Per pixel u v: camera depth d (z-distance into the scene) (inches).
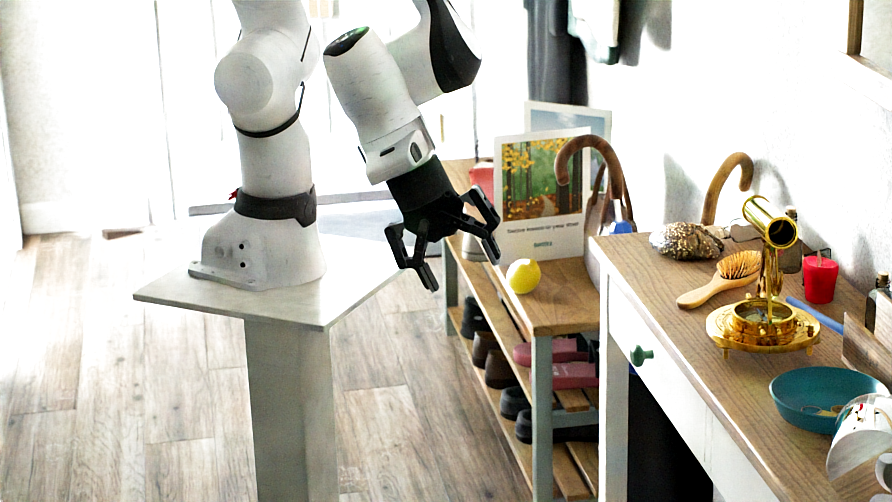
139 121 195.73
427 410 149.18
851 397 77.85
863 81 87.04
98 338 166.69
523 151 129.34
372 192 204.54
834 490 70.55
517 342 135.87
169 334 167.25
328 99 199.92
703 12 115.26
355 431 145.50
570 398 125.53
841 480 68.69
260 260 96.19
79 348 164.39
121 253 190.27
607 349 102.28
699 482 114.69
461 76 80.30
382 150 78.13
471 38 80.67
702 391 81.12
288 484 102.21
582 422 124.85
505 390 140.23
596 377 126.75
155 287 96.93
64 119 193.89
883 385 76.50
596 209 126.26
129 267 185.85
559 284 128.09
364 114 78.07
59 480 138.11
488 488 135.08
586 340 131.26
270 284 96.26
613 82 140.91
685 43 119.97
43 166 195.40
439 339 164.45
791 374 78.23
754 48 105.70
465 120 203.11
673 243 97.21
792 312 84.03
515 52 180.76
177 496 135.01
